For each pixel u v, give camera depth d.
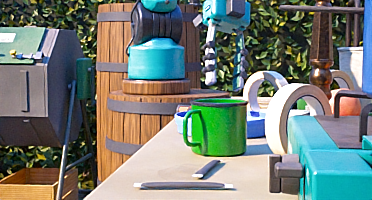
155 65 1.671
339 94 0.699
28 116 2.825
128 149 1.627
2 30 2.949
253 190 0.667
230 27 1.163
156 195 0.643
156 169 0.776
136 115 1.614
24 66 2.802
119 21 1.996
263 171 0.766
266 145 0.964
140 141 1.614
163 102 1.592
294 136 0.621
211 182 0.668
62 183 2.873
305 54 3.392
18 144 3.022
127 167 0.788
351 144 0.519
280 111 0.785
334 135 0.569
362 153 0.498
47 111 2.810
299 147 0.552
